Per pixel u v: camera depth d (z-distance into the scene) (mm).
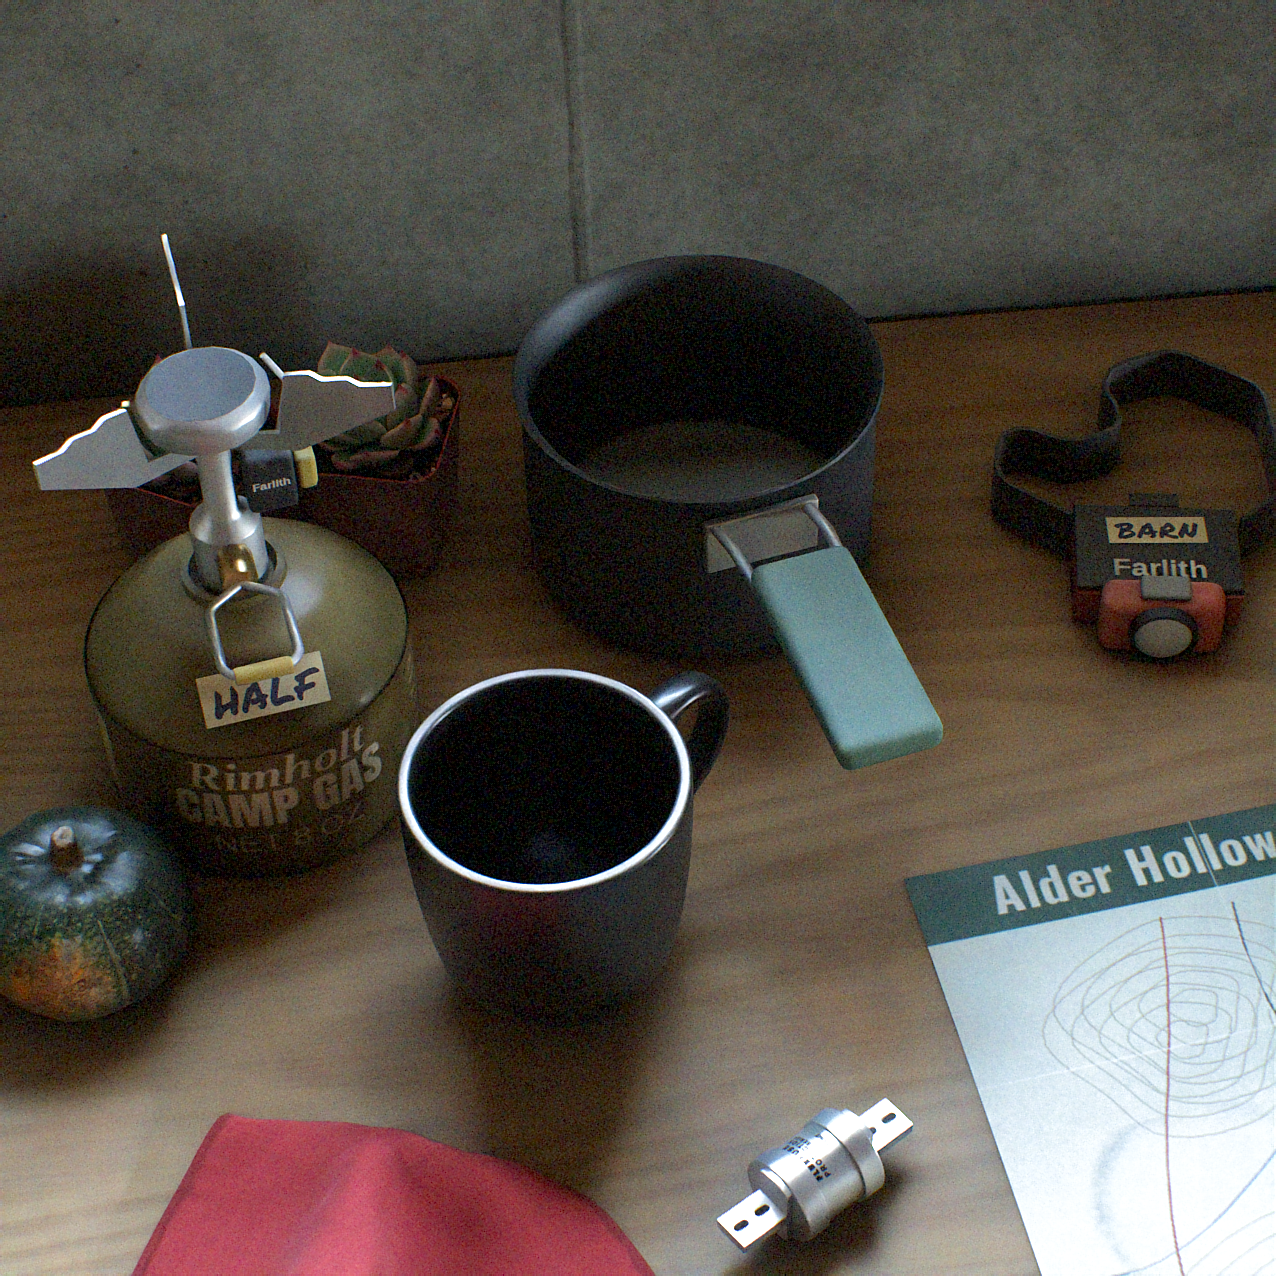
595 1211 839
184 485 992
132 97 1009
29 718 988
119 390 1110
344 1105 874
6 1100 877
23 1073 884
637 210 1074
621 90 1033
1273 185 1097
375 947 916
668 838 822
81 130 1017
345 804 924
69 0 975
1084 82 1051
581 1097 874
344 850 938
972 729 973
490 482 1063
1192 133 1074
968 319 1121
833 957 908
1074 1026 885
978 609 1012
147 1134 868
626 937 836
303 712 895
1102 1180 846
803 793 956
